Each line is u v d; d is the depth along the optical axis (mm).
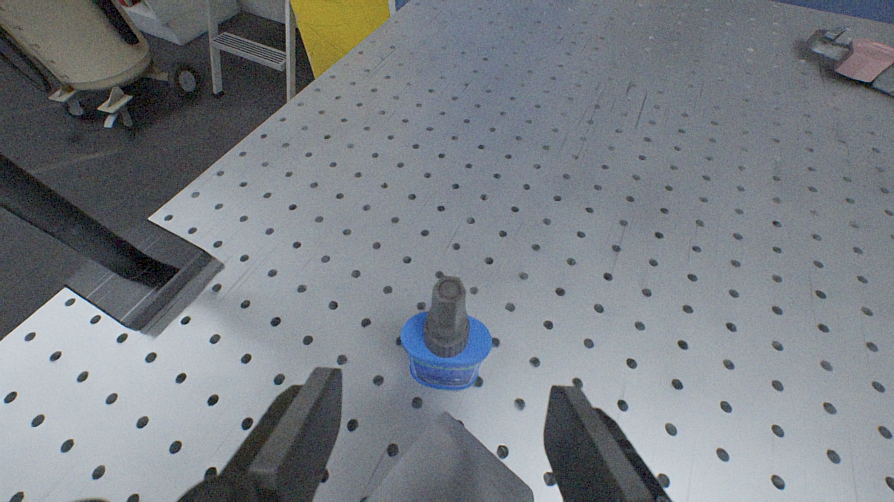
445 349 129
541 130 307
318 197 265
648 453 176
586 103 327
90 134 1518
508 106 325
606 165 284
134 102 1638
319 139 300
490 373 196
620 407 195
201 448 177
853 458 174
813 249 240
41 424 183
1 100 1646
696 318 214
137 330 207
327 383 87
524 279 238
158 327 211
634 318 214
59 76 1367
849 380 194
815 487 168
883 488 168
